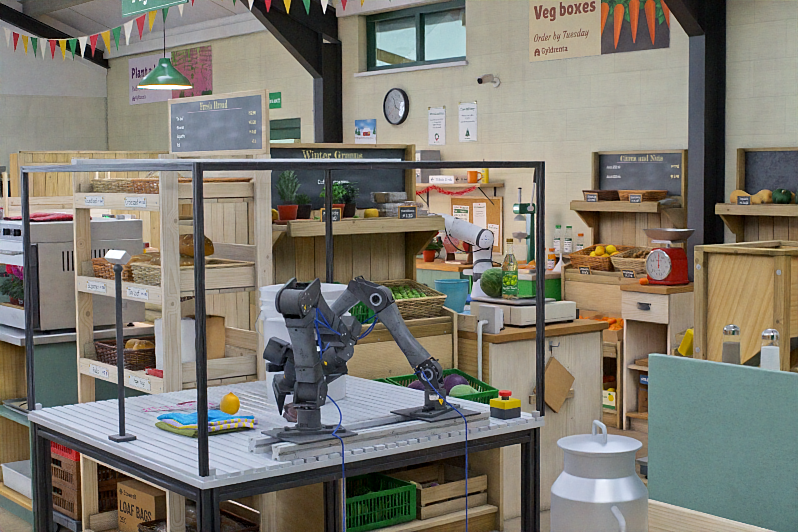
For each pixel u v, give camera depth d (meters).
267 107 4.561
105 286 4.705
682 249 7.478
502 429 3.670
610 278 8.021
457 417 3.552
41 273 5.470
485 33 9.358
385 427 3.441
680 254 7.447
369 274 5.767
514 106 9.152
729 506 2.361
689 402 2.425
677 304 7.297
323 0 8.749
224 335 4.765
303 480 3.247
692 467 2.427
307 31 10.649
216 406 3.933
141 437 3.515
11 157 11.809
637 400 7.639
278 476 3.197
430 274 9.262
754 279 4.562
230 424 3.563
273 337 3.723
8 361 5.962
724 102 7.662
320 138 10.773
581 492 2.104
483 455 5.529
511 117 9.183
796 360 4.979
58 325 5.532
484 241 6.899
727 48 7.638
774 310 4.469
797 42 7.246
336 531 4.652
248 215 5.357
